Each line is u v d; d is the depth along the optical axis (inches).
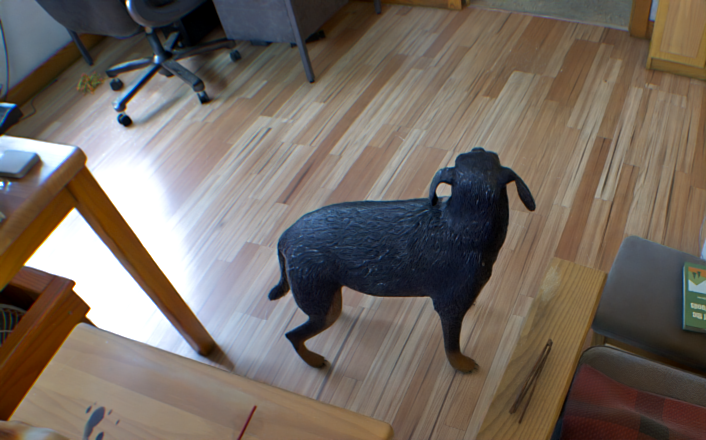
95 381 27.18
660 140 81.56
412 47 96.45
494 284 67.28
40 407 26.40
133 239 46.84
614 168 78.00
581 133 82.17
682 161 79.08
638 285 52.41
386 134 82.60
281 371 61.58
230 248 71.29
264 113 87.01
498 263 68.92
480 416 58.67
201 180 78.78
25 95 93.91
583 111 85.18
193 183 78.52
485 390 60.18
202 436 25.59
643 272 53.21
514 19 101.75
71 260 71.41
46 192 36.43
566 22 101.13
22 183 36.37
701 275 51.70
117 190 78.69
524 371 33.82
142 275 49.34
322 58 95.56
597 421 35.39
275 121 85.64
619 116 84.60
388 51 95.94
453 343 57.06
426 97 87.57
